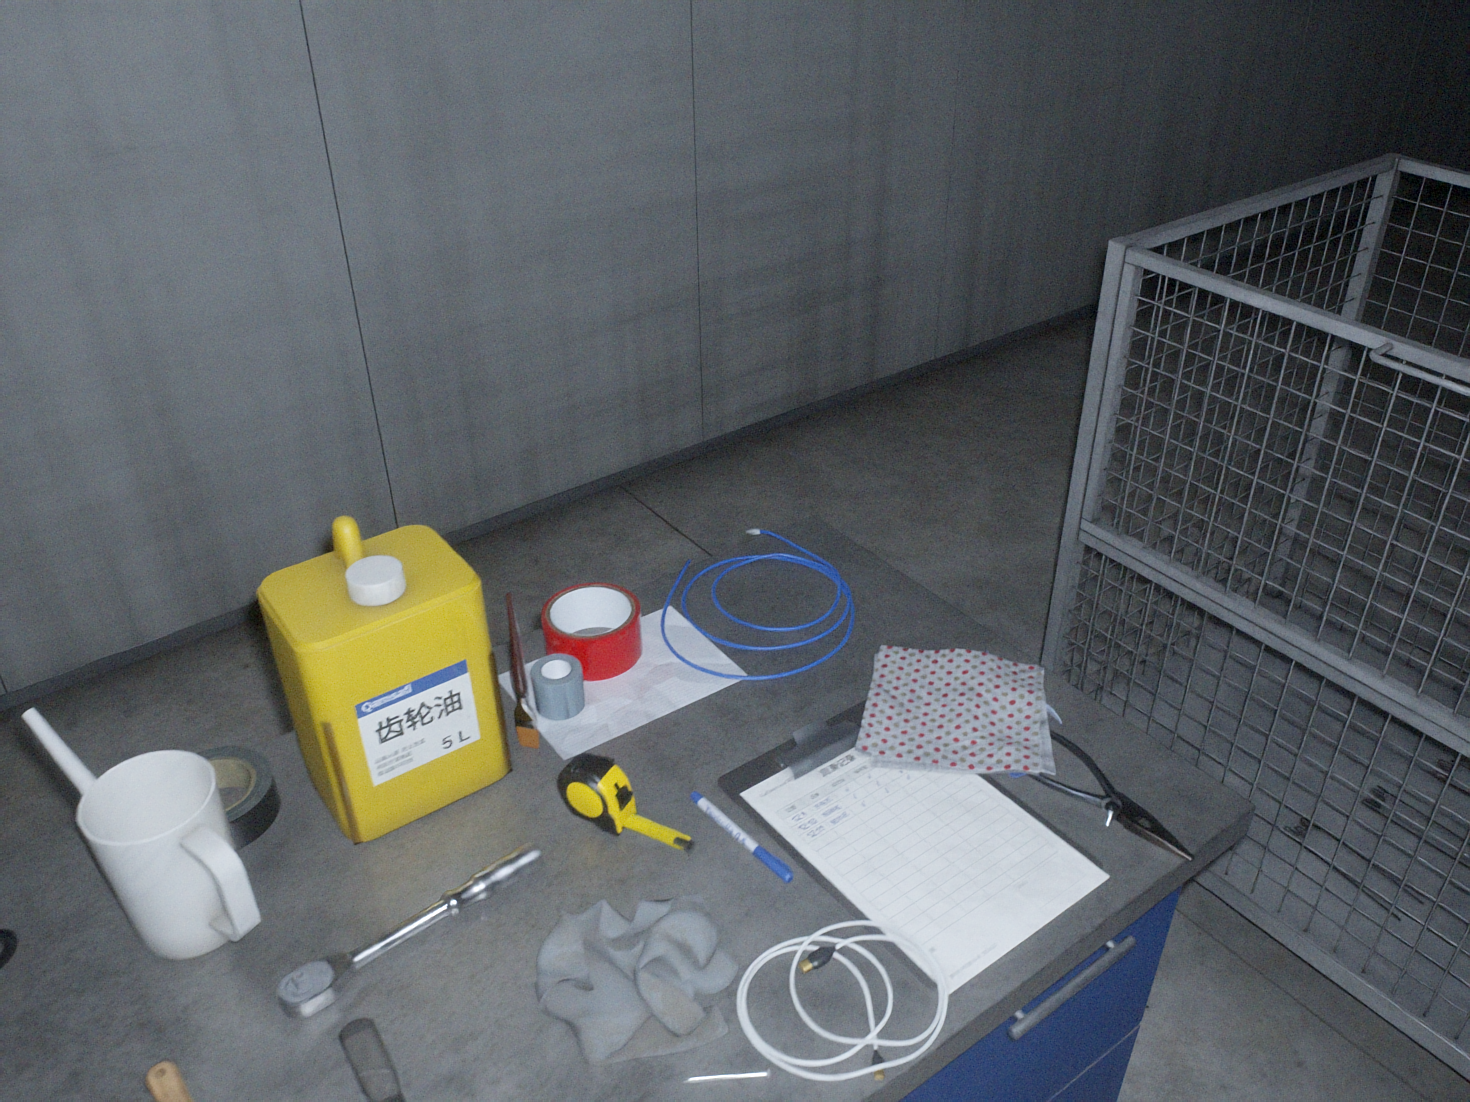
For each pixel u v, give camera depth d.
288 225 2.539
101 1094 0.935
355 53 2.464
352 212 2.610
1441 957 1.801
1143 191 4.298
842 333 3.691
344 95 2.489
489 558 3.106
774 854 1.144
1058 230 4.103
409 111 2.587
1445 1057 1.693
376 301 2.736
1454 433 3.620
